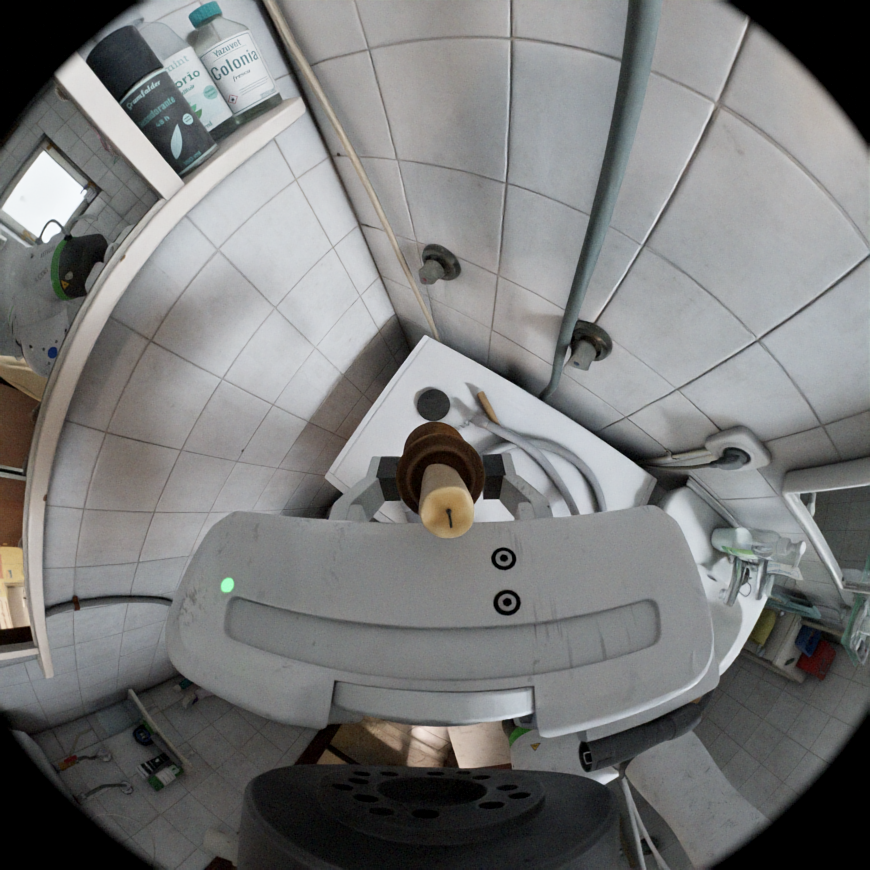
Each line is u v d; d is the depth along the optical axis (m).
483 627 0.067
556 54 0.066
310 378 0.592
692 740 0.118
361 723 1.082
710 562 0.366
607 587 0.069
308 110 0.194
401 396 0.567
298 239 0.351
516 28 0.056
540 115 0.125
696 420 0.300
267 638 0.063
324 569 0.082
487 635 0.066
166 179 0.085
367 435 0.558
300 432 0.672
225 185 0.200
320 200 0.329
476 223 0.292
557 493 0.488
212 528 0.092
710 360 0.214
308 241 0.368
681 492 0.413
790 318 0.100
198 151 0.097
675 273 0.176
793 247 0.063
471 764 0.375
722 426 0.263
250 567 0.081
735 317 0.154
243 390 0.442
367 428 0.561
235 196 0.222
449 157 0.214
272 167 0.230
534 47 0.067
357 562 0.084
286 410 0.581
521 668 0.056
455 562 0.083
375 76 0.135
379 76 0.133
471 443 0.529
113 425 0.231
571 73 0.077
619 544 0.080
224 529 0.092
